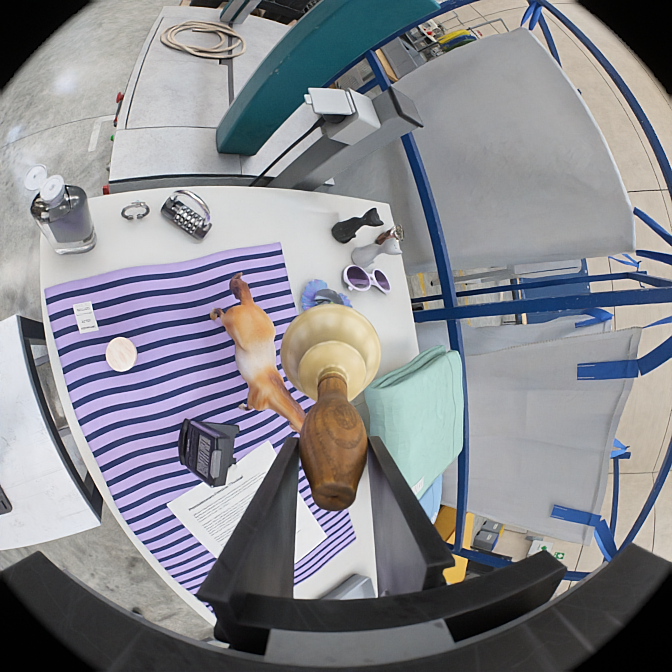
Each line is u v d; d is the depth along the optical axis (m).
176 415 0.340
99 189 0.819
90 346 0.263
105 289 0.278
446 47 2.477
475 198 0.818
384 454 0.078
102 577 0.599
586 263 3.475
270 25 0.529
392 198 1.080
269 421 0.438
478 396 1.072
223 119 0.426
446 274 0.849
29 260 0.604
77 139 0.656
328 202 0.547
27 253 0.591
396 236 0.600
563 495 0.728
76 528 0.191
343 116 0.308
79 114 0.605
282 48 0.248
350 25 0.192
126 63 0.676
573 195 0.524
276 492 0.055
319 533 0.486
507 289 1.584
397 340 0.672
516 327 1.518
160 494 0.305
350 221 0.516
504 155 0.641
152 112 0.361
